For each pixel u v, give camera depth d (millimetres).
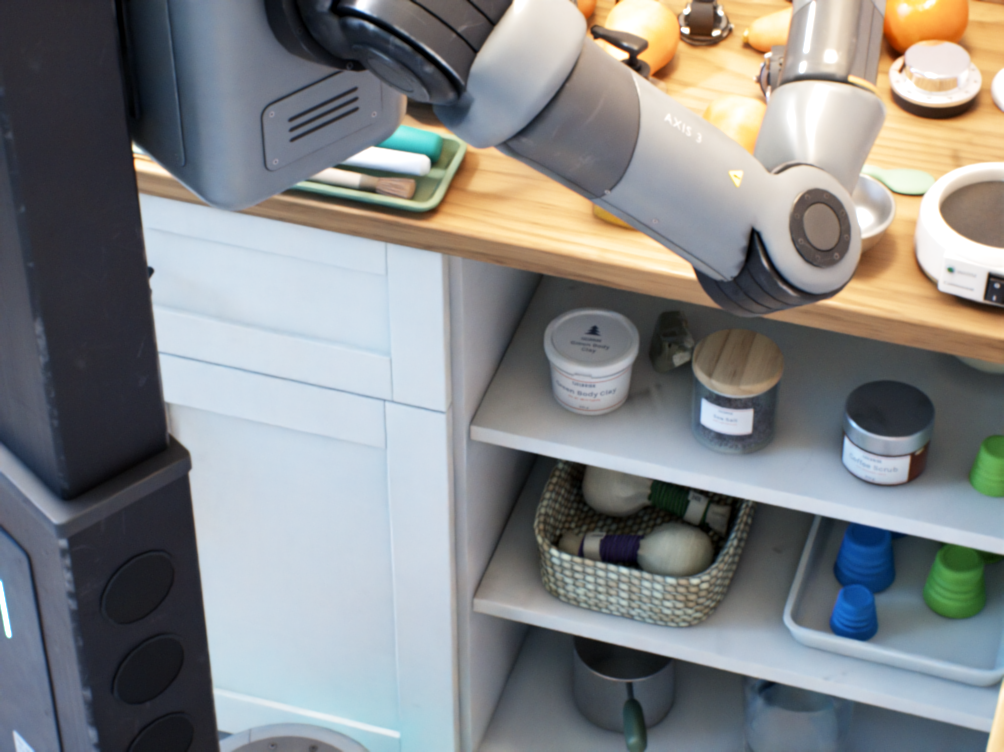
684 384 2478
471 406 2434
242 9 1622
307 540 2574
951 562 2545
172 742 2027
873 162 2287
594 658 2836
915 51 2340
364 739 2735
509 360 2506
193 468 2559
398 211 2241
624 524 2656
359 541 2552
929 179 2258
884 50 2414
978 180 2195
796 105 1753
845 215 1723
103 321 1760
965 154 2294
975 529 2332
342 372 2401
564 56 1599
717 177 1672
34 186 1658
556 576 2564
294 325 2391
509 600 2589
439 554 2517
